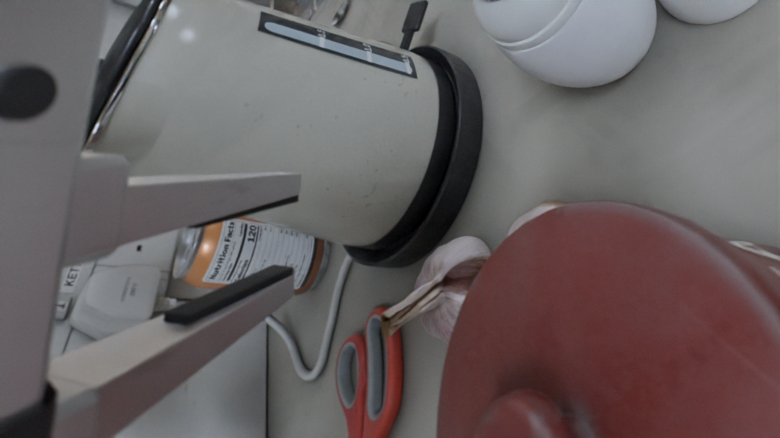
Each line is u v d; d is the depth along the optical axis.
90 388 0.059
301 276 0.373
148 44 0.219
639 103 0.248
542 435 0.073
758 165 0.191
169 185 0.076
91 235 0.060
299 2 0.988
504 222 0.276
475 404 0.107
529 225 0.124
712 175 0.203
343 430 0.289
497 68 0.349
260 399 0.363
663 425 0.078
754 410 0.071
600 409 0.086
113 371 0.064
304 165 0.256
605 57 0.223
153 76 0.216
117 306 0.308
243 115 0.239
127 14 0.657
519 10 0.209
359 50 0.309
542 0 0.205
